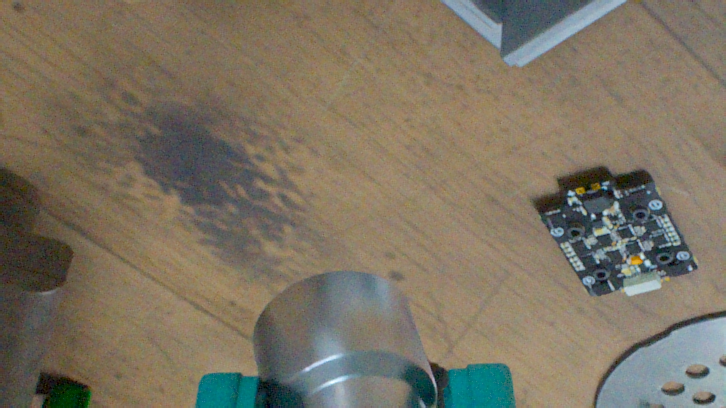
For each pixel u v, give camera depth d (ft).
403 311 0.819
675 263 1.359
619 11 1.123
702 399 1.562
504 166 1.278
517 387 1.556
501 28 1.067
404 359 0.783
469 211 1.329
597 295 1.399
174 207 1.334
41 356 1.372
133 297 1.448
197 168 1.281
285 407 0.779
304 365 0.770
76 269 1.413
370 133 1.248
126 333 1.499
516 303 1.438
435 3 1.123
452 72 1.186
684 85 1.187
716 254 1.365
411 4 1.125
